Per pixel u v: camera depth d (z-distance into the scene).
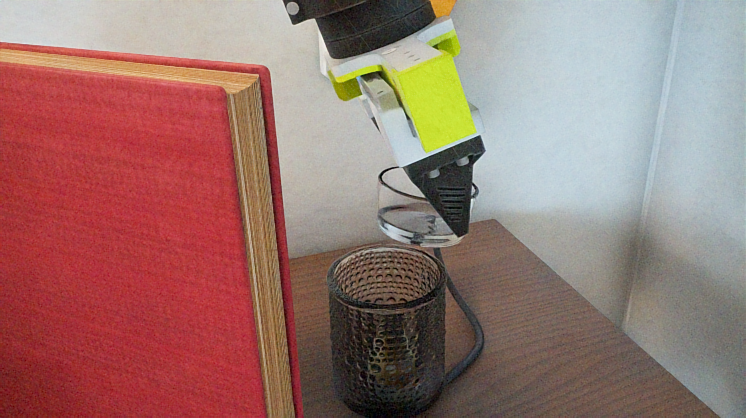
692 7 0.560
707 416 0.360
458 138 0.255
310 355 0.414
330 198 0.535
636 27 0.566
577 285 0.672
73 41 0.425
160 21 0.437
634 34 0.568
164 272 0.256
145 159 0.234
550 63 0.552
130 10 0.428
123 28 0.431
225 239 0.235
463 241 0.536
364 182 0.539
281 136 0.499
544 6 0.528
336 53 0.316
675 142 0.605
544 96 0.564
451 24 0.307
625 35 0.566
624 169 0.628
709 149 0.569
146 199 0.243
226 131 0.215
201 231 0.238
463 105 0.251
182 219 0.239
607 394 0.377
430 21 0.312
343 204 0.541
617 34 0.563
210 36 0.452
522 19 0.526
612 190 0.634
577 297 0.462
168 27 0.440
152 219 0.246
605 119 0.596
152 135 0.228
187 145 0.223
